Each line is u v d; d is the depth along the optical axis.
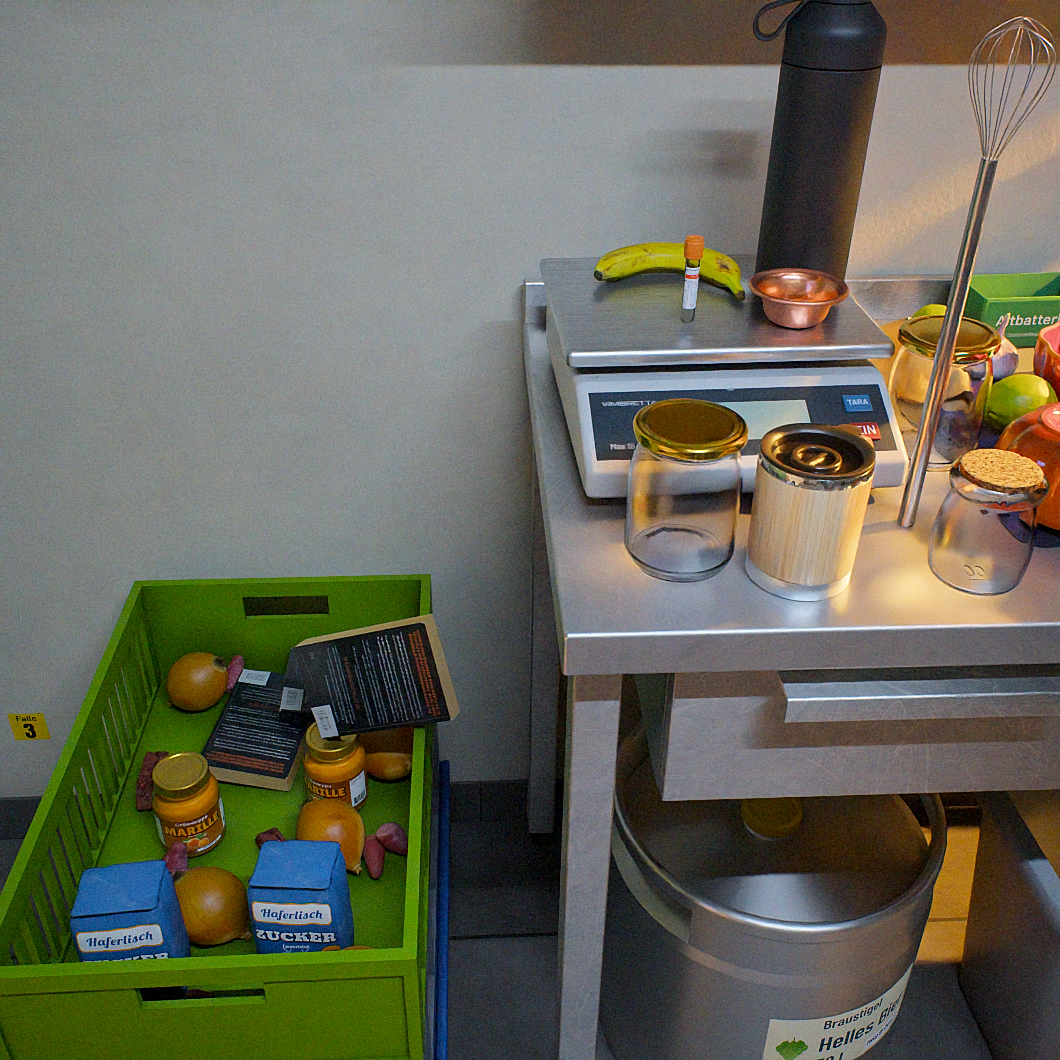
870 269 1.309
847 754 0.927
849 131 0.994
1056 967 1.242
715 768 0.928
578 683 0.869
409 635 1.180
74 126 1.174
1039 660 0.840
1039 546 0.906
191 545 1.462
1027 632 0.824
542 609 1.474
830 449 0.826
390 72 1.162
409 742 1.322
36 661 1.550
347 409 1.368
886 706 0.854
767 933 1.136
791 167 1.020
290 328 1.307
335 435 1.387
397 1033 1.028
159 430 1.369
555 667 1.529
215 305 1.287
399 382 1.352
